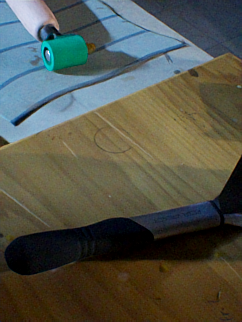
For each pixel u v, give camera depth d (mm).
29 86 623
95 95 629
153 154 540
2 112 582
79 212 475
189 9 2425
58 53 627
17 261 395
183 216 462
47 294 414
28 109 594
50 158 518
